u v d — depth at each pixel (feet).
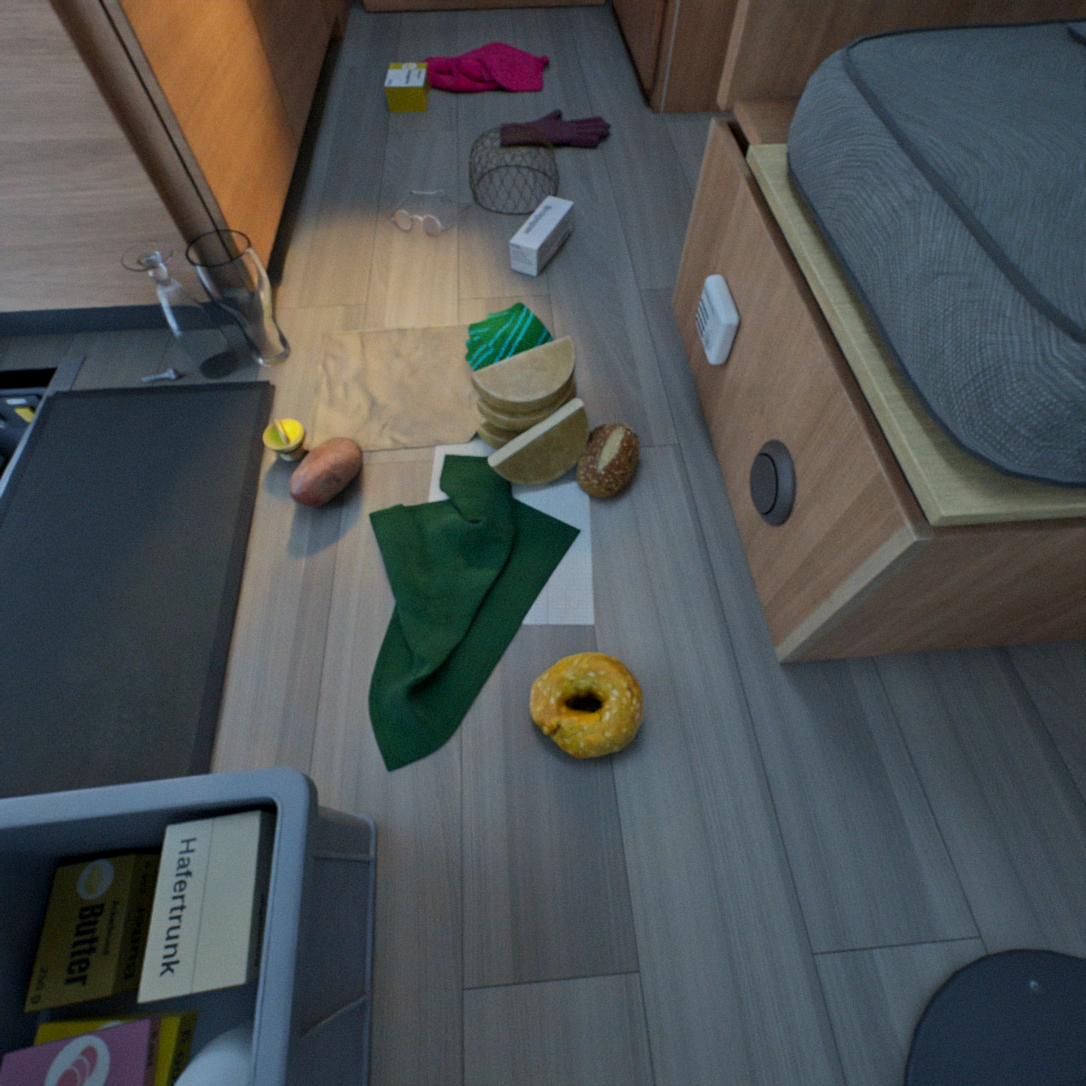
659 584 2.220
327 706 1.980
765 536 2.090
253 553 2.292
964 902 1.685
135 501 2.398
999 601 1.685
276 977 1.020
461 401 2.711
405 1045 1.521
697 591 2.205
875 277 1.432
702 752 1.901
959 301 1.176
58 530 2.323
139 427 2.610
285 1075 0.960
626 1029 1.538
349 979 1.431
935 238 1.242
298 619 2.146
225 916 1.118
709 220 2.427
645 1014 1.554
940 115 1.412
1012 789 1.843
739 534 2.336
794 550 1.875
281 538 2.328
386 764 1.879
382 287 3.156
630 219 3.491
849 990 1.580
